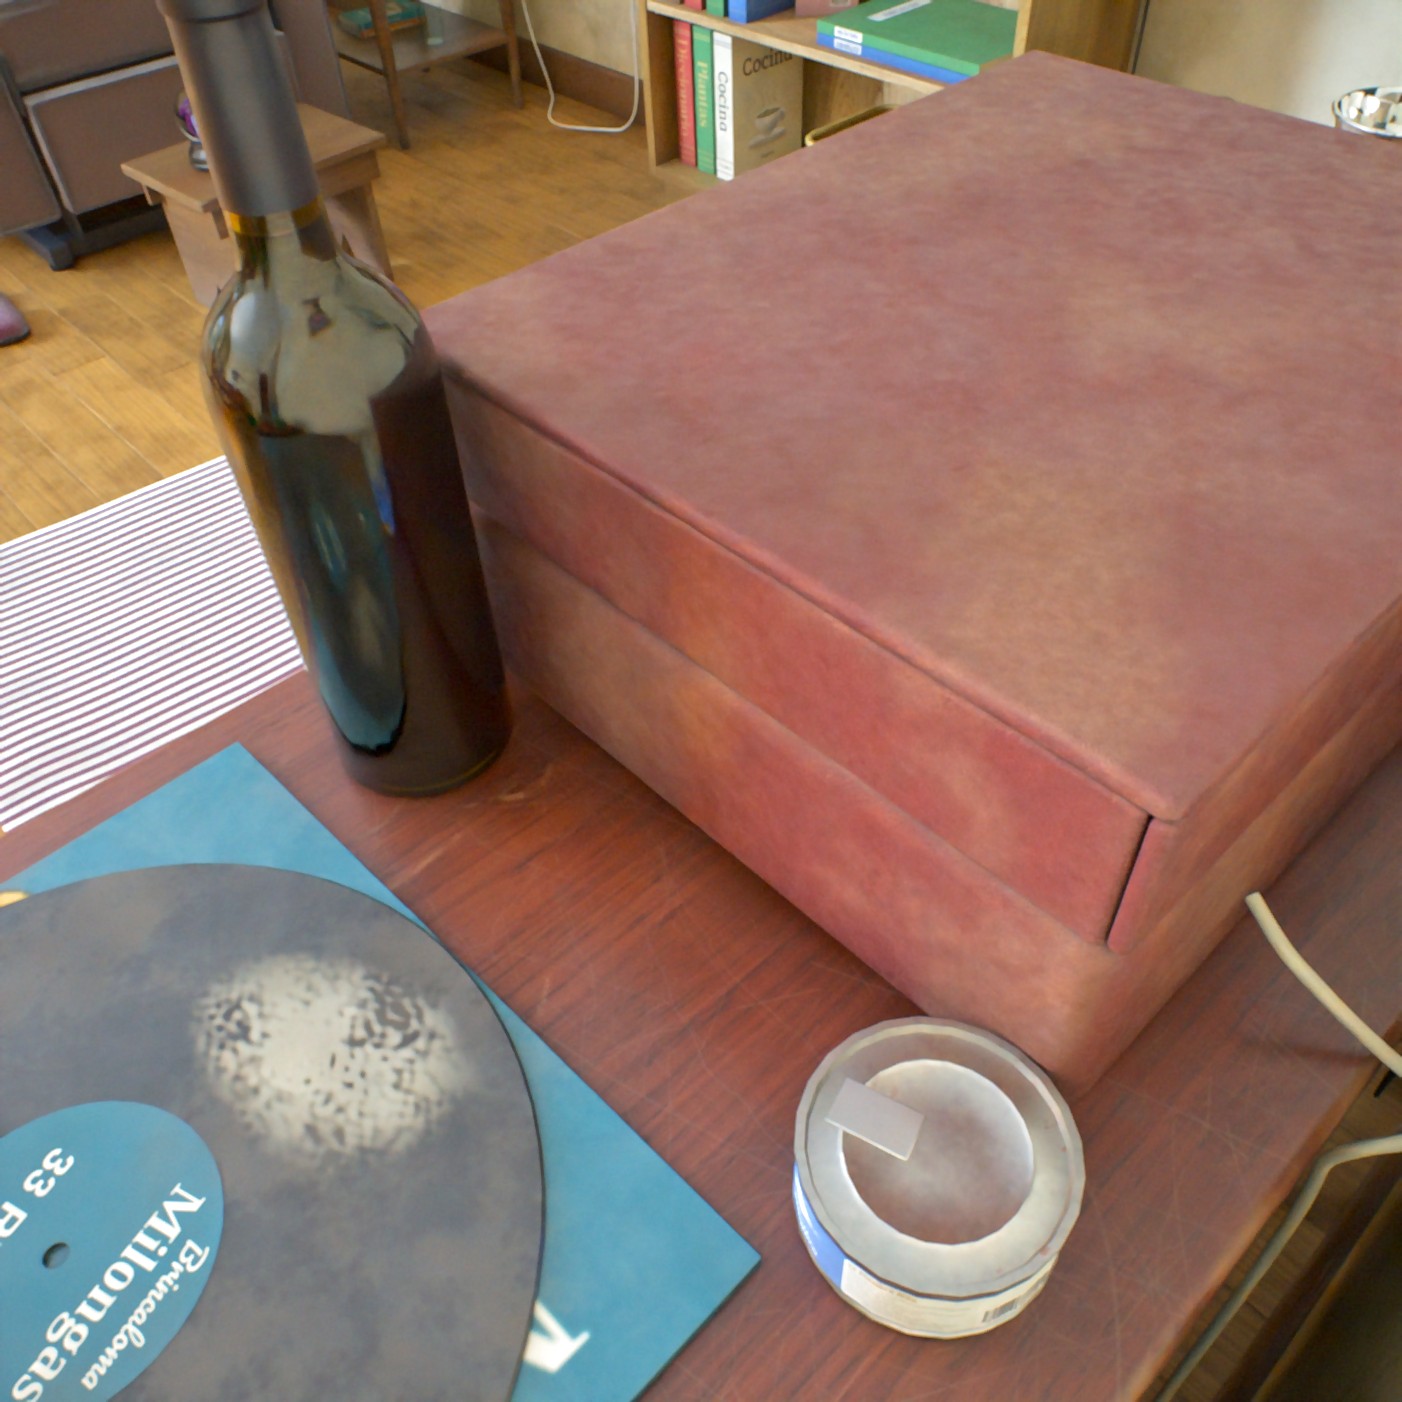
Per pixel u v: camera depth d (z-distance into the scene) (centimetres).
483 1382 34.1
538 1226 37.1
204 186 204.5
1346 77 174.6
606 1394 34.0
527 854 48.1
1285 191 49.6
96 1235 37.4
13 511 186.2
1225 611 31.7
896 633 31.7
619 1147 39.0
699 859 47.6
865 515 35.2
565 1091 40.4
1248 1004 42.3
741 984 43.6
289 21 248.4
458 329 43.9
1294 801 37.5
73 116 225.5
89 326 227.5
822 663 34.6
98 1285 36.3
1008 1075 37.1
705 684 40.8
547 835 48.7
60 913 46.1
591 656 46.1
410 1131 39.4
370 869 47.8
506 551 47.0
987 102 57.7
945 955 37.9
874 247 47.4
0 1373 34.7
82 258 248.3
